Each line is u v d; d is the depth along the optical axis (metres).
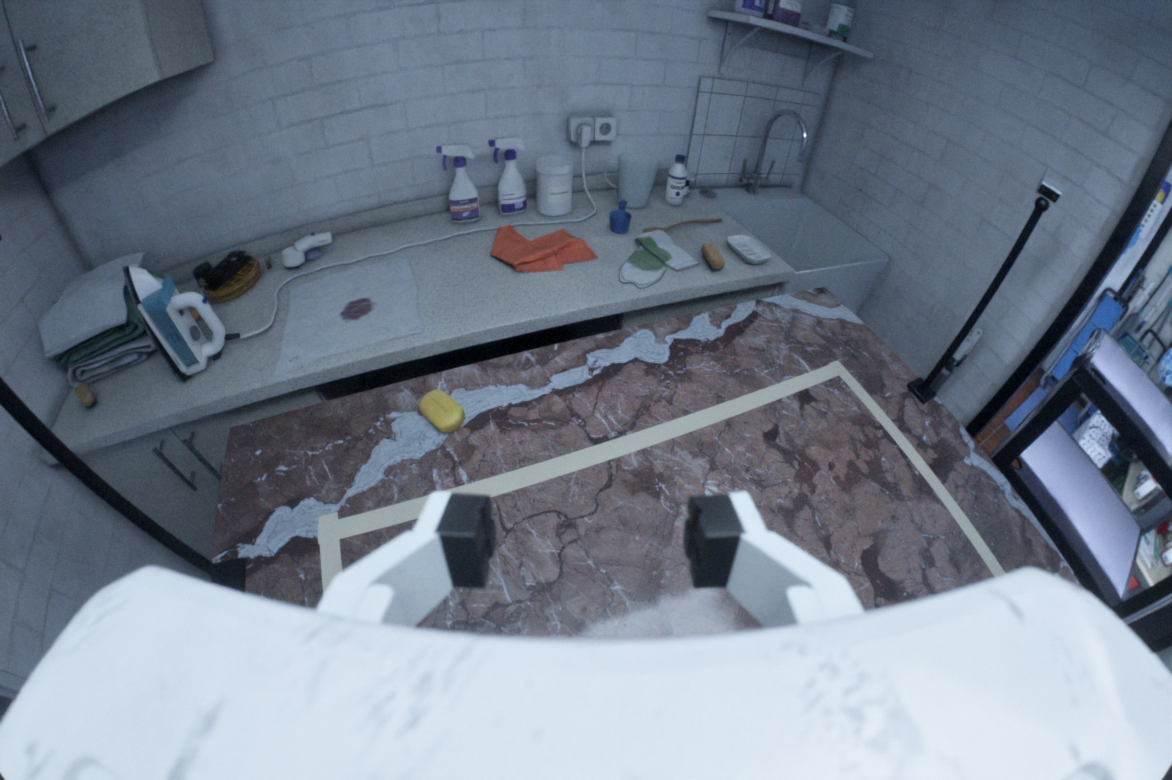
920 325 1.279
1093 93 0.490
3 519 0.381
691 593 0.533
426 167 1.093
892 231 1.290
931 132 1.011
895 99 1.084
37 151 0.489
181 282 0.951
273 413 0.793
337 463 0.639
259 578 0.492
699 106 1.231
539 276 0.965
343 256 1.019
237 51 0.660
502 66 0.967
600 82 1.088
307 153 0.921
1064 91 0.564
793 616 0.065
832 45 0.990
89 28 0.303
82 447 0.567
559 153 1.213
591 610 0.515
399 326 0.830
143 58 0.402
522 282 0.947
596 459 0.676
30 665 0.324
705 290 0.993
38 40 0.247
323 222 1.058
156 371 0.711
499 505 0.613
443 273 0.964
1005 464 0.922
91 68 0.350
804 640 0.052
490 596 0.520
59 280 0.643
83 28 0.295
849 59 1.179
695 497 0.099
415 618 0.084
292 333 0.807
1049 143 0.666
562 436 0.703
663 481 0.653
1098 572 0.650
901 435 0.727
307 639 0.050
